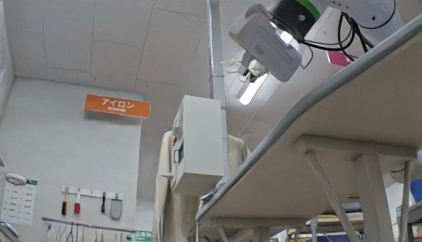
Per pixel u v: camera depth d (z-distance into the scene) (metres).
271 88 3.503
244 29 0.661
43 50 2.841
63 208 2.592
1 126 2.777
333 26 2.782
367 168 0.626
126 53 2.976
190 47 2.962
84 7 2.488
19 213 2.453
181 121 1.530
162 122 3.963
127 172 2.997
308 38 2.907
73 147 2.942
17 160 2.682
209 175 1.401
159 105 3.675
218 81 1.793
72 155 2.900
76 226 2.588
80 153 2.936
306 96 0.565
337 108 0.552
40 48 2.814
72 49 2.872
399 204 6.019
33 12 2.452
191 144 1.440
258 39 0.690
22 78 3.105
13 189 2.536
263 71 0.749
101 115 3.204
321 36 2.886
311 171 0.769
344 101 0.536
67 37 2.741
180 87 3.431
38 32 2.647
